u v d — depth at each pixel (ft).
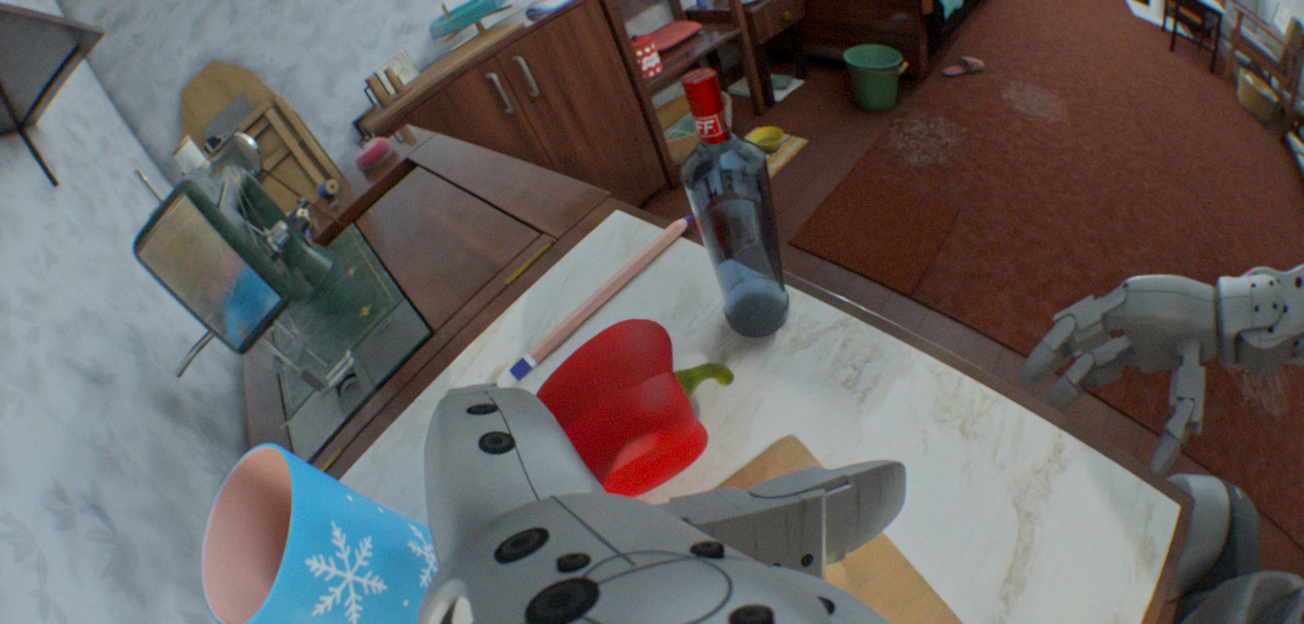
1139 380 2.360
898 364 0.784
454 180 1.839
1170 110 3.623
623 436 0.645
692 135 5.398
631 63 4.281
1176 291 0.541
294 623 0.445
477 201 1.643
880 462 0.423
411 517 0.904
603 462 0.648
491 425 0.349
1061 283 3.129
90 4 1.225
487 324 1.203
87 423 0.780
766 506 0.346
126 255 1.534
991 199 3.922
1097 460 0.530
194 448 1.365
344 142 3.795
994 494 0.587
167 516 0.960
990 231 3.713
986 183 4.063
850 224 4.318
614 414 0.658
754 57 5.567
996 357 3.051
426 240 1.602
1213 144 2.974
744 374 0.879
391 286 1.487
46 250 0.810
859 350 0.828
